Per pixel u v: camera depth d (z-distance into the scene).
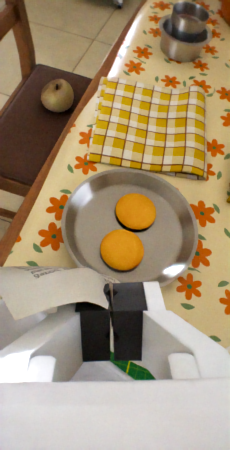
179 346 0.076
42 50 1.686
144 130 0.498
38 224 0.412
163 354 0.083
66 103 0.859
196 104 0.517
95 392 0.054
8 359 0.070
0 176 0.821
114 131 0.486
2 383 0.056
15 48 1.671
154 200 0.449
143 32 0.622
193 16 0.574
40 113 0.891
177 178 0.472
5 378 0.065
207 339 0.076
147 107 0.520
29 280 0.087
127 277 0.394
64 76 0.974
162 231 0.429
